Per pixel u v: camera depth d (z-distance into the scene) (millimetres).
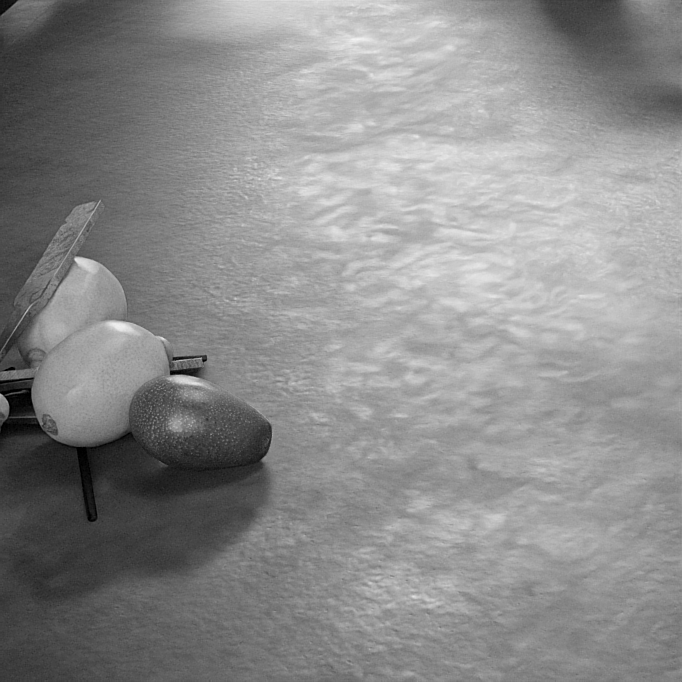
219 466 1021
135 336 1048
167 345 1076
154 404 1009
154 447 1013
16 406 1131
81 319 1137
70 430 1030
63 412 1025
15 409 1111
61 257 1152
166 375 1060
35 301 1126
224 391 1025
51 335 1133
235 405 1019
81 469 1038
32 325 1137
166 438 1006
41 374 1037
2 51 2037
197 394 1011
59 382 1025
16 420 1105
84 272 1157
